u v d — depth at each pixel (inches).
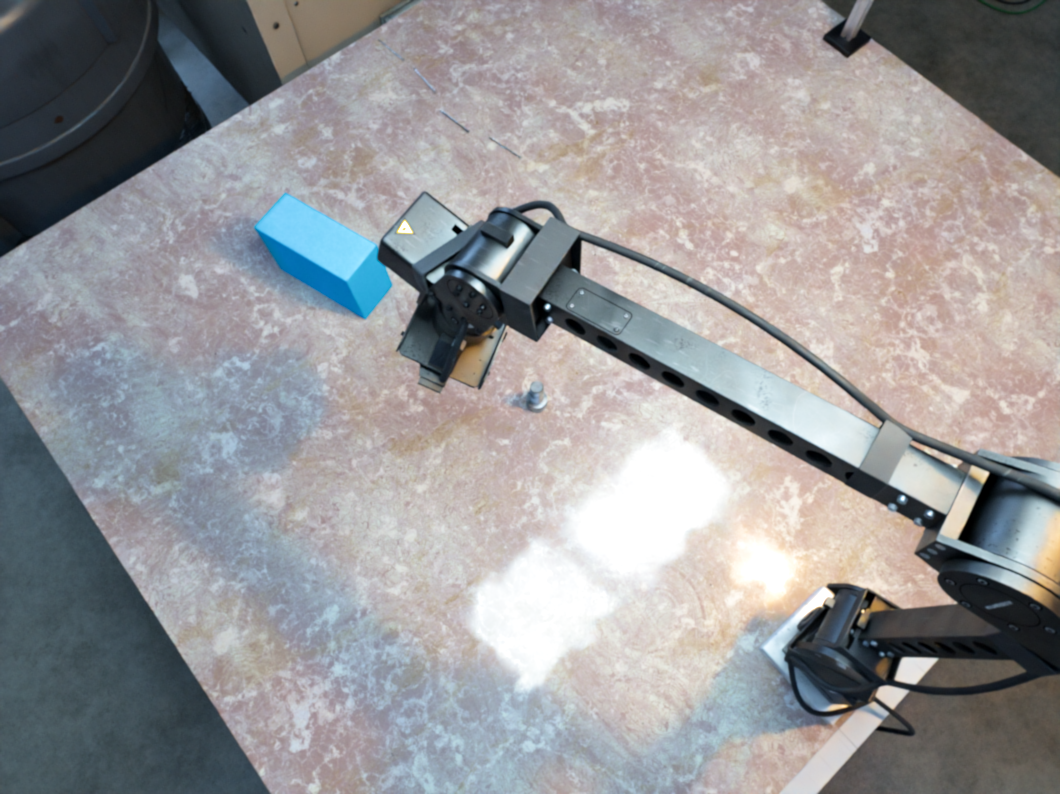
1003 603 16.67
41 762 62.91
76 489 40.00
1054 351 43.20
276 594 38.05
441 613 37.75
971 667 65.96
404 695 36.34
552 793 34.82
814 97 49.95
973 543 16.83
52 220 67.01
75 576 68.50
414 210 23.73
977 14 94.21
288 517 39.50
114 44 58.94
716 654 37.09
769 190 47.21
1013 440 41.22
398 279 44.76
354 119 49.12
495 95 49.90
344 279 39.57
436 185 47.24
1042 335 43.57
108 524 39.32
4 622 67.01
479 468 40.51
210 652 37.02
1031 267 45.24
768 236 45.96
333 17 59.60
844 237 45.96
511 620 37.64
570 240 20.76
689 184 47.35
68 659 65.89
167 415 41.55
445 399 41.97
